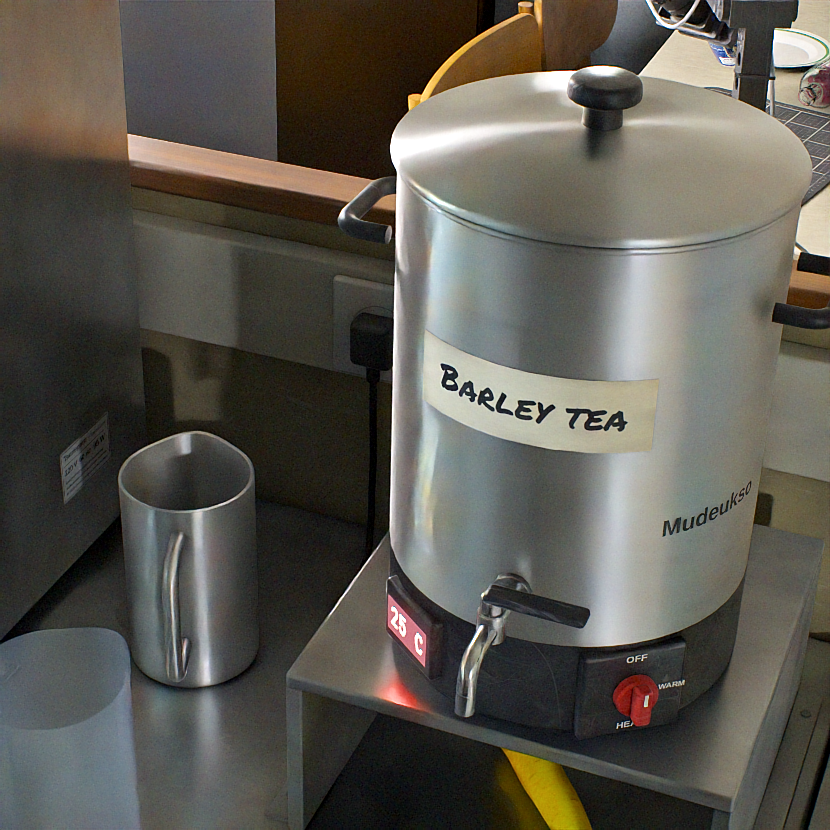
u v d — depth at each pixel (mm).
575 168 980
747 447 1062
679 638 1097
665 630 1091
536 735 1124
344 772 1292
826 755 1339
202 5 2743
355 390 1493
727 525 1081
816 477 1341
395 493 1134
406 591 1144
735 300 984
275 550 1520
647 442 1008
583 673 1084
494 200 964
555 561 1050
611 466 1014
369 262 1412
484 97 1078
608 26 3320
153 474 1364
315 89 2769
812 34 2959
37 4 1245
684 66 2867
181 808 1257
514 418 1008
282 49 2681
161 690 1363
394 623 1160
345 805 1263
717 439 1031
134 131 2982
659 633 1089
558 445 1008
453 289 995
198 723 1332
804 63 2851
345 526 1553
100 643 1409
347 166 2895
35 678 1371
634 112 1047
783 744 1324
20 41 1235
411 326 1045
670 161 990
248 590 1350
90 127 1349
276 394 1527
